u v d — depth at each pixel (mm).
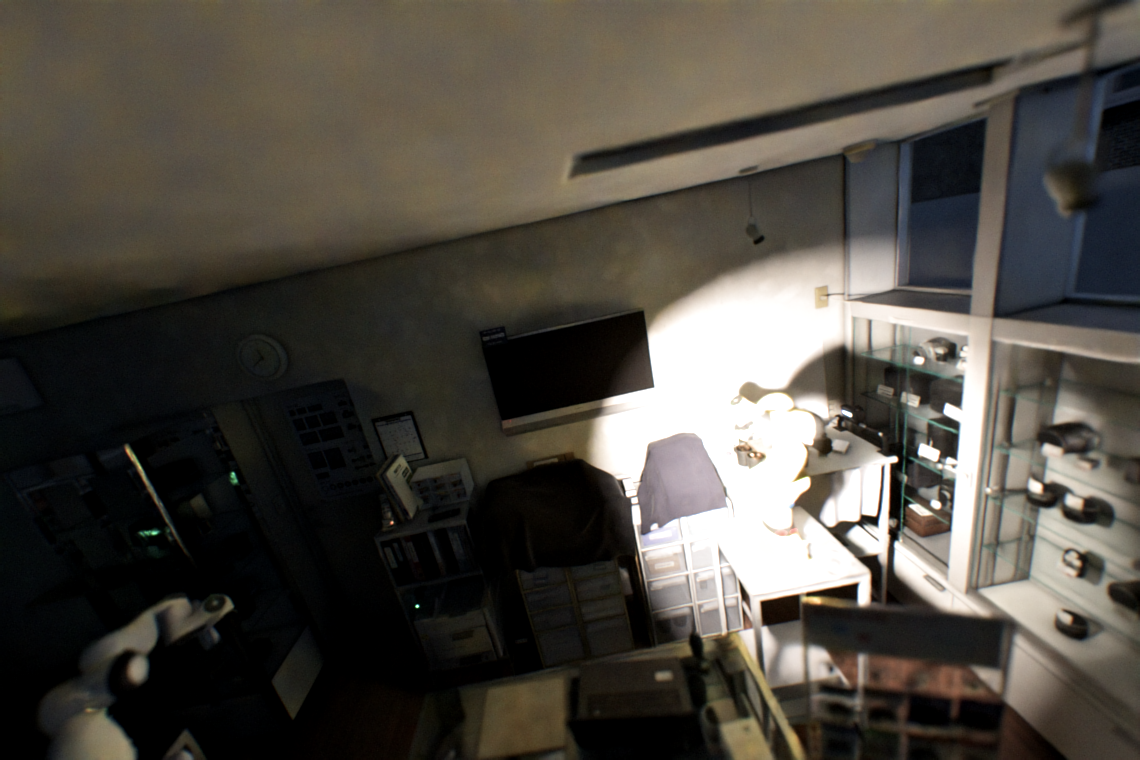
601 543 1964
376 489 2561
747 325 2093
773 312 2080
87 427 2104
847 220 1951
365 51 340
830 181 1914
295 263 1532
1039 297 1384
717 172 1590
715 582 1916
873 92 974
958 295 1739
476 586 2301
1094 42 636
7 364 1947
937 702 881
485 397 2146
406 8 300
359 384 2098
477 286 1984
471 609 2112
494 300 2006
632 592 2546
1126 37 869
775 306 2071
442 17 318
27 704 2533
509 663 2329
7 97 301
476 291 1990
